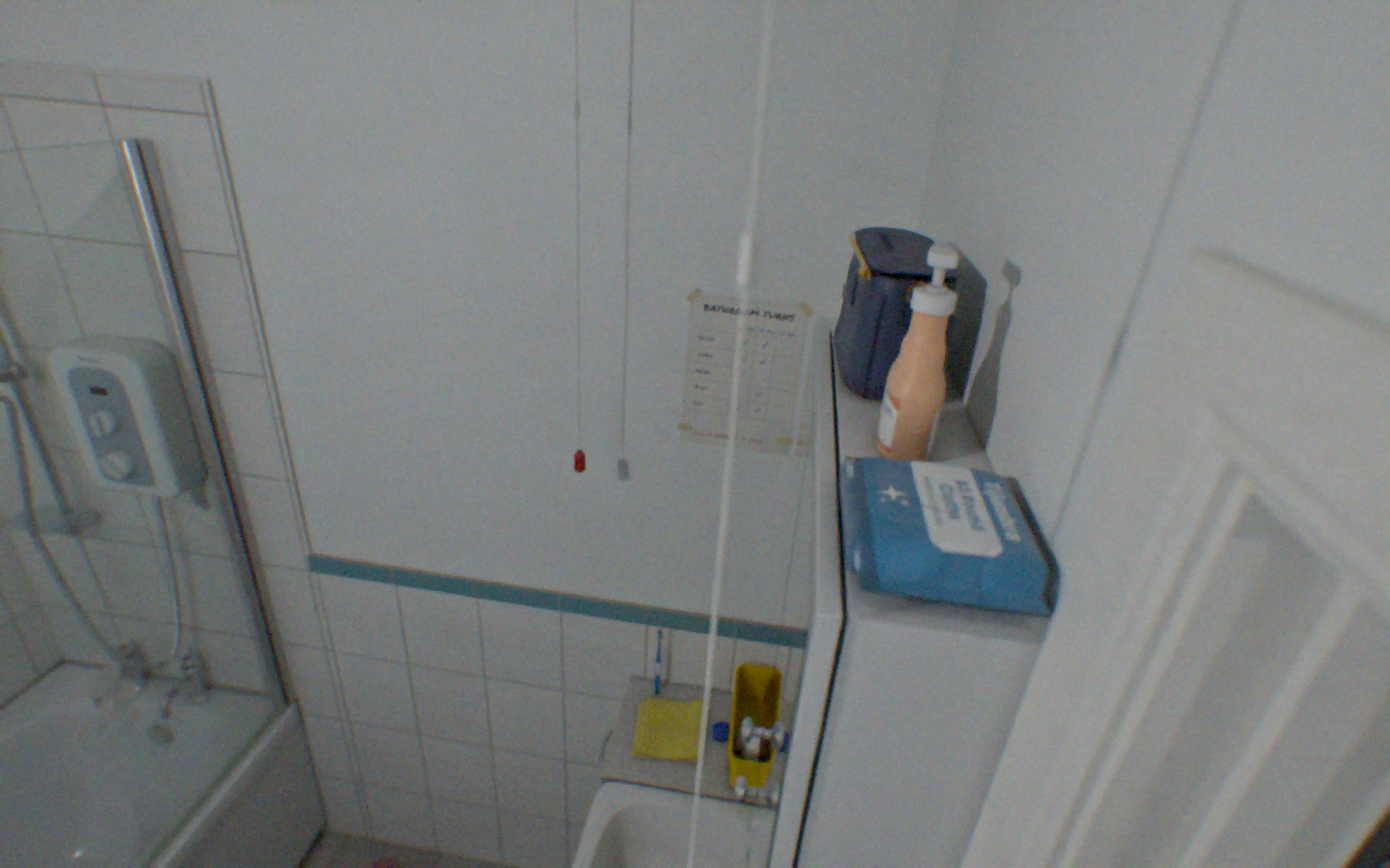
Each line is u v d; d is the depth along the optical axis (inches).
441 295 53.40
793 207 46.99
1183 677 13.02
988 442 25.28
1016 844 17.08
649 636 64.41
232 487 62.92
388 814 82.01
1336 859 14.33
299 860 81.52
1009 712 17.77
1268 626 12.31
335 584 67.46
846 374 29.46
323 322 55.87
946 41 41.69
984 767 18.68
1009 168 26.77
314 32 46.67
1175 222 14.50
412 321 54.68
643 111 45.80
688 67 44.31
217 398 59.86
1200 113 14.09
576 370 54.42
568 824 77.91
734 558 59.74
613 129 46.54
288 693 74.11
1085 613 14.76
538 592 64.06
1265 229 11.70
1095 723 14.41
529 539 62.07
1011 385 23.53
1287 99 11.60
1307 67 11.24
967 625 17.27
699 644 63.95
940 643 17.16
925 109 43.37
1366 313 9.40
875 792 19.67
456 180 49.50
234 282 55.15
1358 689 12.04
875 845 20.61
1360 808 13.70
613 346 53.13
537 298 52.38
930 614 17.55
